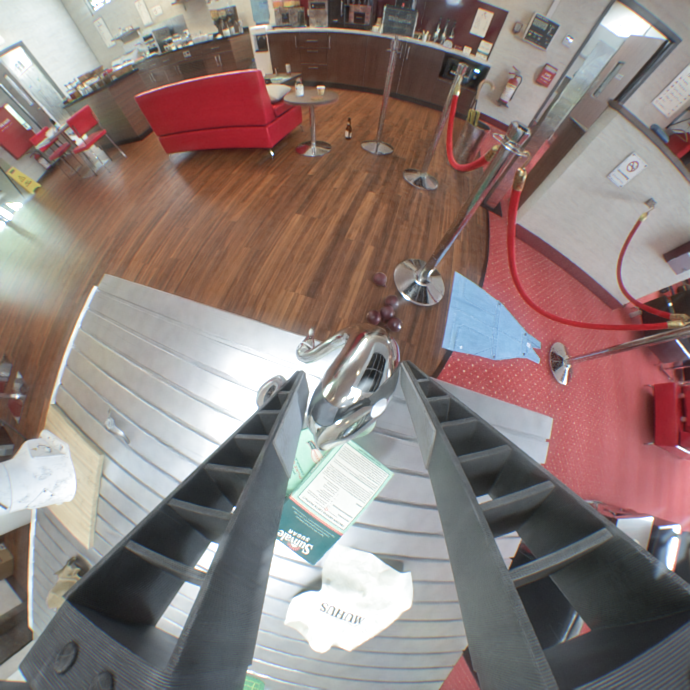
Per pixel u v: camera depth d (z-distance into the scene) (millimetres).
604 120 392
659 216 504
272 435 69
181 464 330
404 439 368
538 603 271
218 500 58
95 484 283
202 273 1199
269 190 1382
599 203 731
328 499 247
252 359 383
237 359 382
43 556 208
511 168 1030
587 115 1304
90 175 1630
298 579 286
